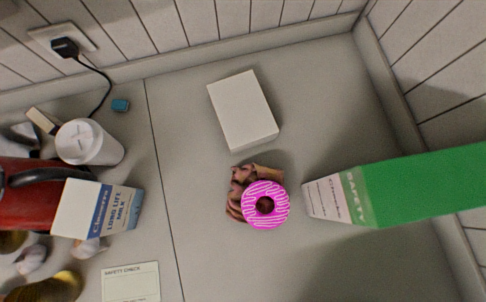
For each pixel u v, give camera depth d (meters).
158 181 0.596
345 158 0.610
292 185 0.594
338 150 0.615
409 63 0.535
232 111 0.570
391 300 0.534
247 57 0.677
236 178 0.571
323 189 0.435
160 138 0.622
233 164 0.606
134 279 0.543
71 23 0.446
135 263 0.552
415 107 0.550
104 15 0.458
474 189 0.286
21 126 0.597
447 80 0.458
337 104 0.644
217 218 0.576
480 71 0.397
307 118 0.635
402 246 0.561
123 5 0.448
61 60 0.537
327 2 0.580
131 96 0.650
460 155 0.296
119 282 0.541
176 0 0.468
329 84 0.658
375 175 0.290
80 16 0.446
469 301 0.515
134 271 0.547
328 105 0.643
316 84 0.658
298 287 0.541
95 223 0.405
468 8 0.390
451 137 0.480
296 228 0.571
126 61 0.598
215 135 0.624
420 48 0.498
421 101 0.530
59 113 0.639
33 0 0.395
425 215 0.279
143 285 0.540
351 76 0.663
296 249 0.560
